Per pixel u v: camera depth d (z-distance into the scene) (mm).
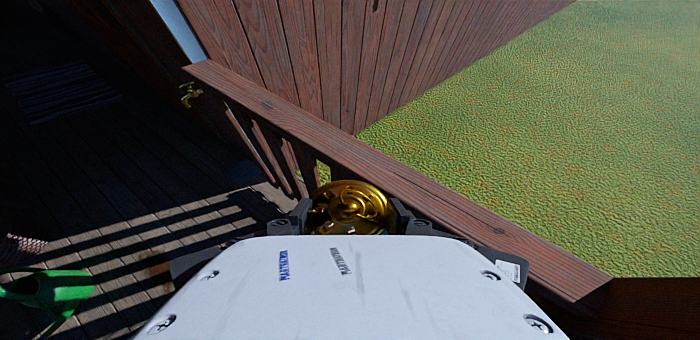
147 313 1034
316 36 891
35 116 1764
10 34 2545
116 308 1041
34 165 1497
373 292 58
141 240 1231
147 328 51
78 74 2124
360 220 150
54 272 998
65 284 980
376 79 1427
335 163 474
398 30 1215
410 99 2086
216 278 67
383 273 67
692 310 244
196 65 663
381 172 452
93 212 1316
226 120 814
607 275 348
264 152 837
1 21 2639
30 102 1862
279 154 716
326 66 1047
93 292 1076
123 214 1315
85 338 972
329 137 505
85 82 2049
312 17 819
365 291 59
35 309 1027
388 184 435
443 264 73
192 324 50
